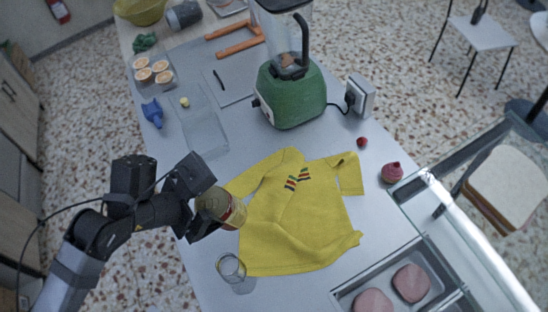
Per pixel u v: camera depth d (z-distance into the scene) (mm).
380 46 2596
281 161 947
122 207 461
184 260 803
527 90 2157
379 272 813
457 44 2539
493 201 361
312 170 917
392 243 771
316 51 2630
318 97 961
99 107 2533
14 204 1618
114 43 3108
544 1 2950
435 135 2009
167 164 992
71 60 3053
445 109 2128
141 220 489
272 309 711
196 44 1359
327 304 704
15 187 1700
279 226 803
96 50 3084
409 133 2042
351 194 863
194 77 1226
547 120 1950
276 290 737
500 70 2310
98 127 2393
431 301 750
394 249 761
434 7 2909
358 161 922
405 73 2376
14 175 1738
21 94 2212
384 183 873
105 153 2224
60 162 2225
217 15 1487
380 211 826
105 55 2996
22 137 2015
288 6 698
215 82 1181
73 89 2740
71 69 2949
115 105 2520
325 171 911
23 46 2970
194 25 1457
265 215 851
